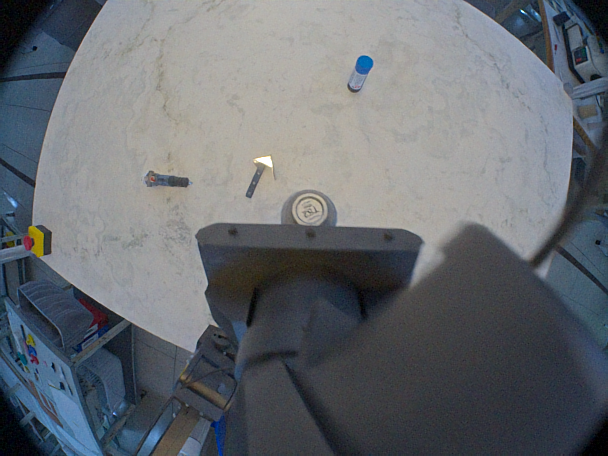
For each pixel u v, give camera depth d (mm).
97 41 335
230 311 109
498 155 413
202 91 381
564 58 496
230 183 409
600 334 1708
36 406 724
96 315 1108
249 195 411
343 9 361
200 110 387
